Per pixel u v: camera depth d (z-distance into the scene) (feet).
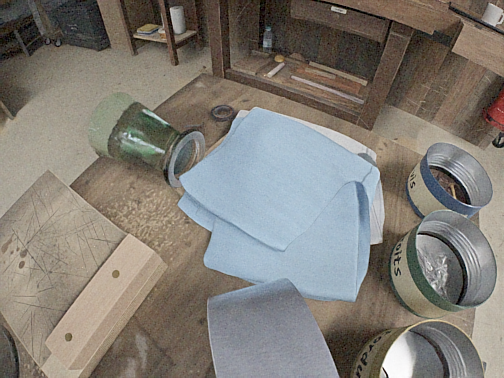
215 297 0.442
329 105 4.470
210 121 1.141
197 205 0.854
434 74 4.649
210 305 0.403
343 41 5.235
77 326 0.497
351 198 0.774
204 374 0.568
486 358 2.494
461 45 2.459
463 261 0.723
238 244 0.731
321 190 0.795
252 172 0.825
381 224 0.777
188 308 0.673
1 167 4.186
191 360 0.587
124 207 0.856
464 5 3.347
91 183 0.913
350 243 0.692
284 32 5.769
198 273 0.737
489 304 2.970
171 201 0.883
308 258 0.696
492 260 0.595
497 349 2.546
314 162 0.845
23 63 7.389
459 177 0.933
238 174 0.835
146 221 0.831
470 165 0.865
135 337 0.608
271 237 0.683
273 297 0.398
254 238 0.727
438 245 0.767
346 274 0.653
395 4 2.561
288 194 0.772
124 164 0.977
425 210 0.842
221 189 0.824
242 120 0.991
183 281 0.719
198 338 0.625
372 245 0.811
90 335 0.490
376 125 5.271
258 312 0.367
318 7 3.224
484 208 4.064
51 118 5.160
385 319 0.665
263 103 1.238
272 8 5.407
